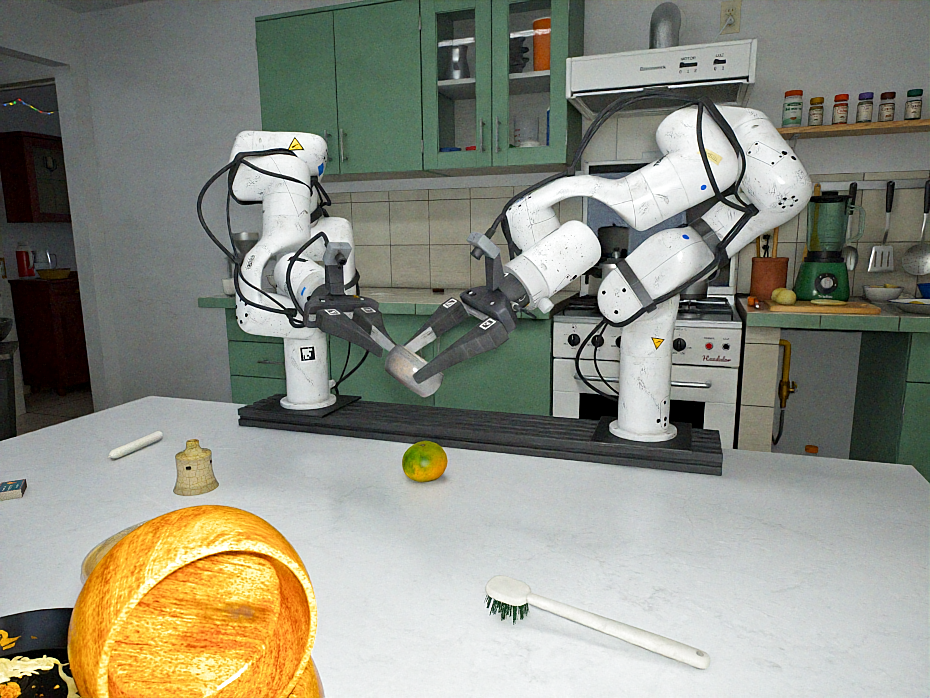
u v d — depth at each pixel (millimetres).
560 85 2311
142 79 3331
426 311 2316
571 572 808
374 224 3004
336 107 2630
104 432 1417
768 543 878
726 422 2048
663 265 1029
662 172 903
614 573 805
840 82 2286
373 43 2528
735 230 979
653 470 1154
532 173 2719
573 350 2180
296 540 902
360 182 3003
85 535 924
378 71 2540
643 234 2597
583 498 1035
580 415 2245
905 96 2228
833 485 1077
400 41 2488
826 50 2284
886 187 2281
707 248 1044
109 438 1374
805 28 2295
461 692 598
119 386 3750
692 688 600
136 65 3329
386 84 2538
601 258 2384
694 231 1054
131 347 3681
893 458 1949
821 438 2509
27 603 752
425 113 2504
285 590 432
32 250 4816
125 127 3423
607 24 2518
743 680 610
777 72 2348
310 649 408
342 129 2599
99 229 3571
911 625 692
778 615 713
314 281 1021
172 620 397
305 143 1222
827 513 970
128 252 3566
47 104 4867
